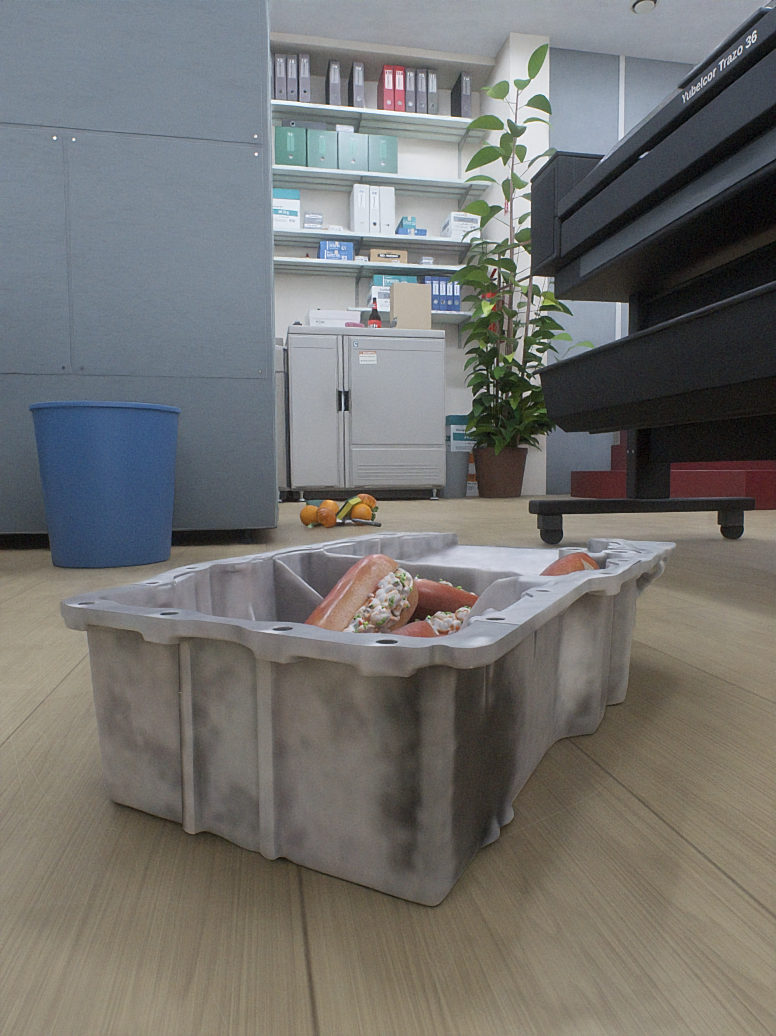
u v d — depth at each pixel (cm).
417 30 482.0
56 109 158.3
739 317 95.4
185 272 165.9
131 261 163.4
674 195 125.1
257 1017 23.0
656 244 133.6
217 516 171.3
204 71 163.9
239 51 165.1
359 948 26.3
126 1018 23.0
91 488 129.8
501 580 47.0
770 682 58.7
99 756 44.3
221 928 27.5
